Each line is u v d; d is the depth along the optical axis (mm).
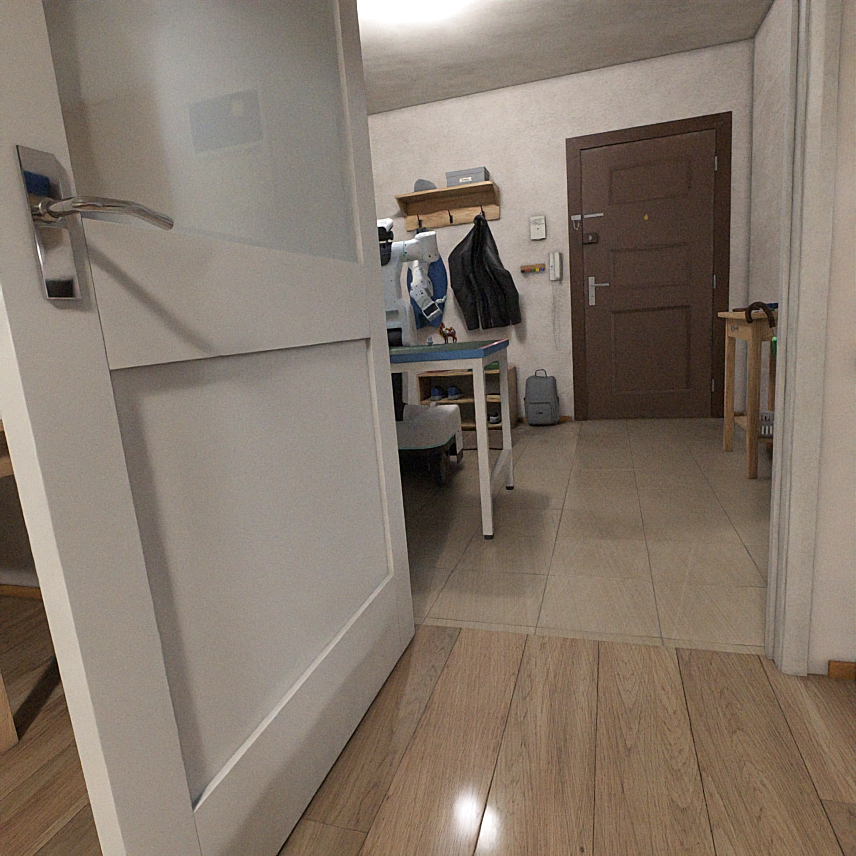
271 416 976
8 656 1656
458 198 4421
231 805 840
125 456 686
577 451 3541
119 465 661
